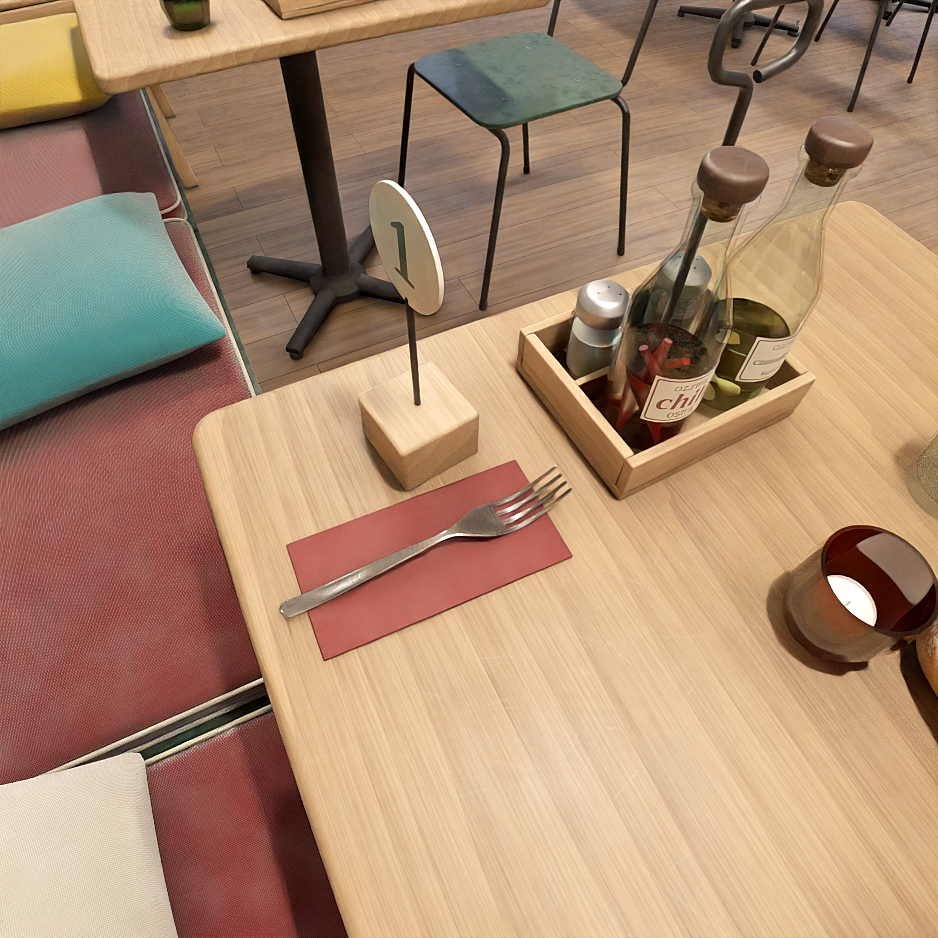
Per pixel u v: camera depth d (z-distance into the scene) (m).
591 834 0.311
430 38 2.553
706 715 0.345
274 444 0.445
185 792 0.565
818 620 0.355
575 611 0.379
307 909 0.516
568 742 0.336
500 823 0.314
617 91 1.384
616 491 0.419
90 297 0.770
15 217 1.058
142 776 0.559
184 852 0.537
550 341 0.472
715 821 0.315
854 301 0.542
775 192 1.949
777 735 0.339
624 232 1.682
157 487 0.750
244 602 0.380
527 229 1.810
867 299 0.544
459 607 0.379
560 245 1.770
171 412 0.816
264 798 0.564
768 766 0.330
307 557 0.394
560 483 0.430
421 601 0.379
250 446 0.444
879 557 0.401
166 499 0.741
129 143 1.195
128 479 0.756
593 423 0.411
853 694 0.351
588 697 0.350
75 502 0.737
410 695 0.349
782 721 0.343
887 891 0.296
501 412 0.464
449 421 0.402
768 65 0.295
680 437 0.401
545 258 1.736
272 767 0.579
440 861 0.304
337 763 0.329
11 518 0.723
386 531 0.405
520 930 0.288
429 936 0.286
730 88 2.351
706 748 0.335
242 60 0.831
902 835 0.310
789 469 0.439
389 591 0.382
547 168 1.995
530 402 0.470
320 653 0.362
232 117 2.165
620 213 1.633
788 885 0.298
